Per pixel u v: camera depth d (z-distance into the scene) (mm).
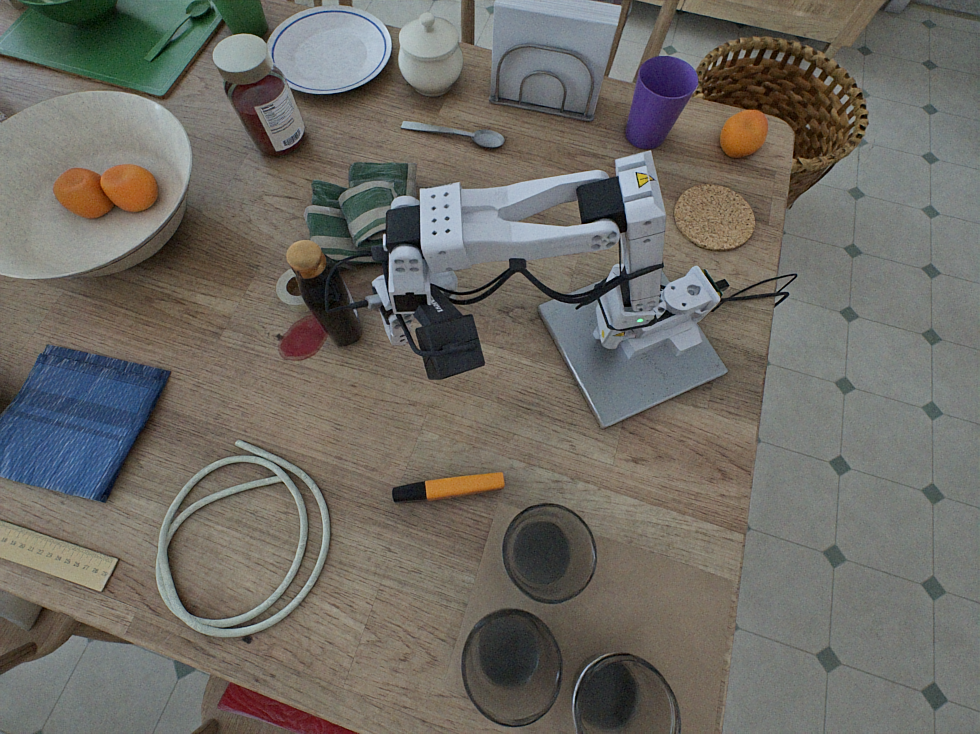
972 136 1661
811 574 1166
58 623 719
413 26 637
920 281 1456
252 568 471
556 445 516
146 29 729
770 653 1106
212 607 459
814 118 1315
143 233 587
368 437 518
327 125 672
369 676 440
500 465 509
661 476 506
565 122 678
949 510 1221
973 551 1187
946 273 1467
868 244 1501
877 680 1089
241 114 594
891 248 1497
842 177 1593
